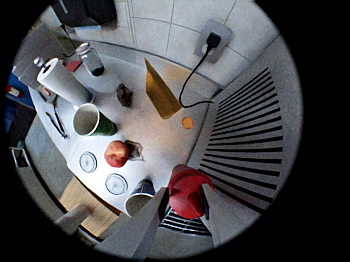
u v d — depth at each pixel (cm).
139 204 19.9
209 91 36.6
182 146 33.2
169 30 23.7
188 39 23.6
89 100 37.6
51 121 32.0
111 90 40.9
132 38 32.8
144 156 31.7
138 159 31.2
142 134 34.5
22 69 23.6
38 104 37.7
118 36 34.2
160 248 55.2
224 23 13.7
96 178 27.5
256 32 10.1
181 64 34.3
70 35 44.1
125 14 22.8
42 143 104.6
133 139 33.7
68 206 28.0
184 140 34.0
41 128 114.5
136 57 41.3
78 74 45.3
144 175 29.2
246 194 6.2
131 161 30.9
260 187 5.0
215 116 27.8
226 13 11.3
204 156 22.4
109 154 24.6
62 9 12.9
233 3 8.3
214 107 31.5
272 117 7.7
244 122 13.8
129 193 26.4
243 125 13.8
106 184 26.8
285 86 5.8
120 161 24.3
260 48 12.2
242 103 16.5
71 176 93.2
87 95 35.8
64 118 35.4
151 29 25.9
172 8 16.6
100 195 25.1
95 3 14.3
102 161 30.2
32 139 103.6
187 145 33.3
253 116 11.9
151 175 29.3
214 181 13.5
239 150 12.1
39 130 112.5
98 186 26.4
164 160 31.3
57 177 88.1
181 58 31.7
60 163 97.8
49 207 48.4
